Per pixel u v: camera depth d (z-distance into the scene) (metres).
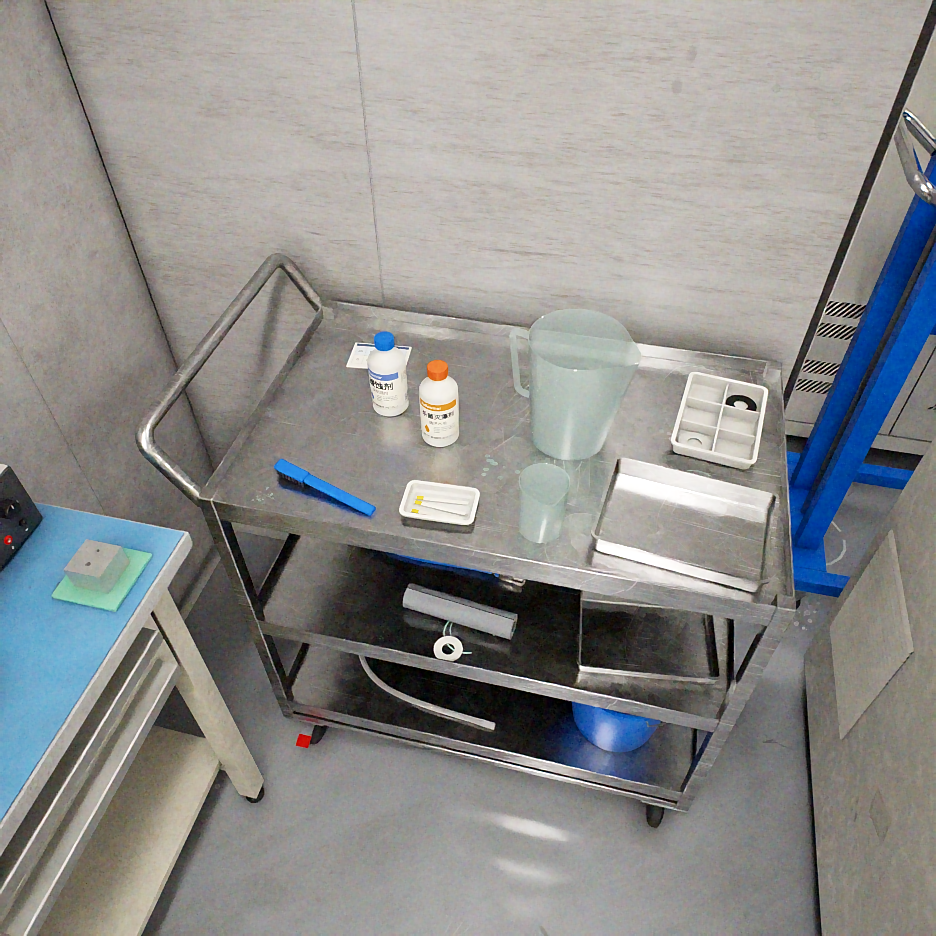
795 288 1.262
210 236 1.470
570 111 1.148
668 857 1.547
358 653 1.347
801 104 1.067
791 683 1.808
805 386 2.116
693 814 1.604
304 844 1.568
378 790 1.642
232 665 1.849
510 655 1.326
